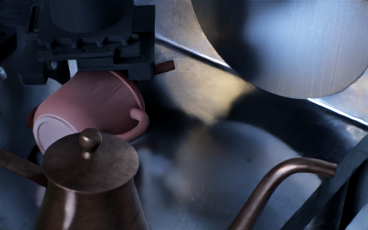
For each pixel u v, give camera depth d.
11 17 1.032
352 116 0.910
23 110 0.898
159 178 0.829
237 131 0.888
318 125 0.902
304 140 0.882
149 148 0.861
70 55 0.729
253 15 0.868
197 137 0.878
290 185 0.830
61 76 0.814
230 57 0.908
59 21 0.745
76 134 0.650
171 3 0.976
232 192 0.819
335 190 0.882
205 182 0.827
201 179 0.830
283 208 0.805
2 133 0.868
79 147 0.632
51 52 0.735
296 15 0.840
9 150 0.849
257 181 0.832
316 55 0.848
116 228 0.630
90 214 0.619
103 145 0.636
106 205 0.618
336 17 0.817
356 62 0.827
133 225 0.642
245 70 0.905
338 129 0.899
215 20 0.897
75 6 0.728
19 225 0.772
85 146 0.613
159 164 0.844
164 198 0.808
